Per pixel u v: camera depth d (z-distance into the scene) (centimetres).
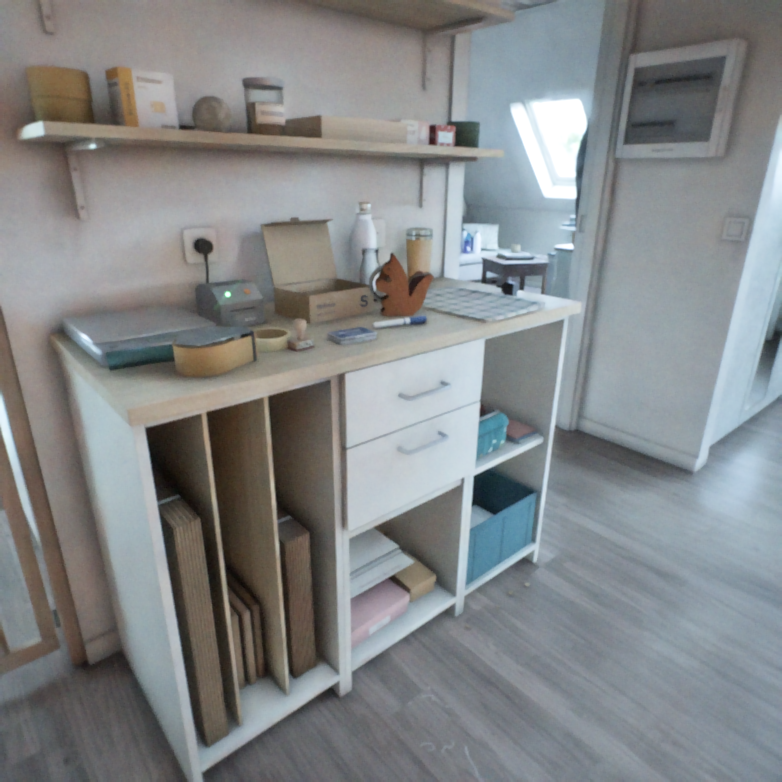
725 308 224.0
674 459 253.2
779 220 233.7
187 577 102.6
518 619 164.1
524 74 498.4
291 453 128.5
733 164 210.6
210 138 106.5
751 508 221.2
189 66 123.2
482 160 627.2
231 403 95.2
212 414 125.1
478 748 126.8
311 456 121.4
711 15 205.2
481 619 163.9
